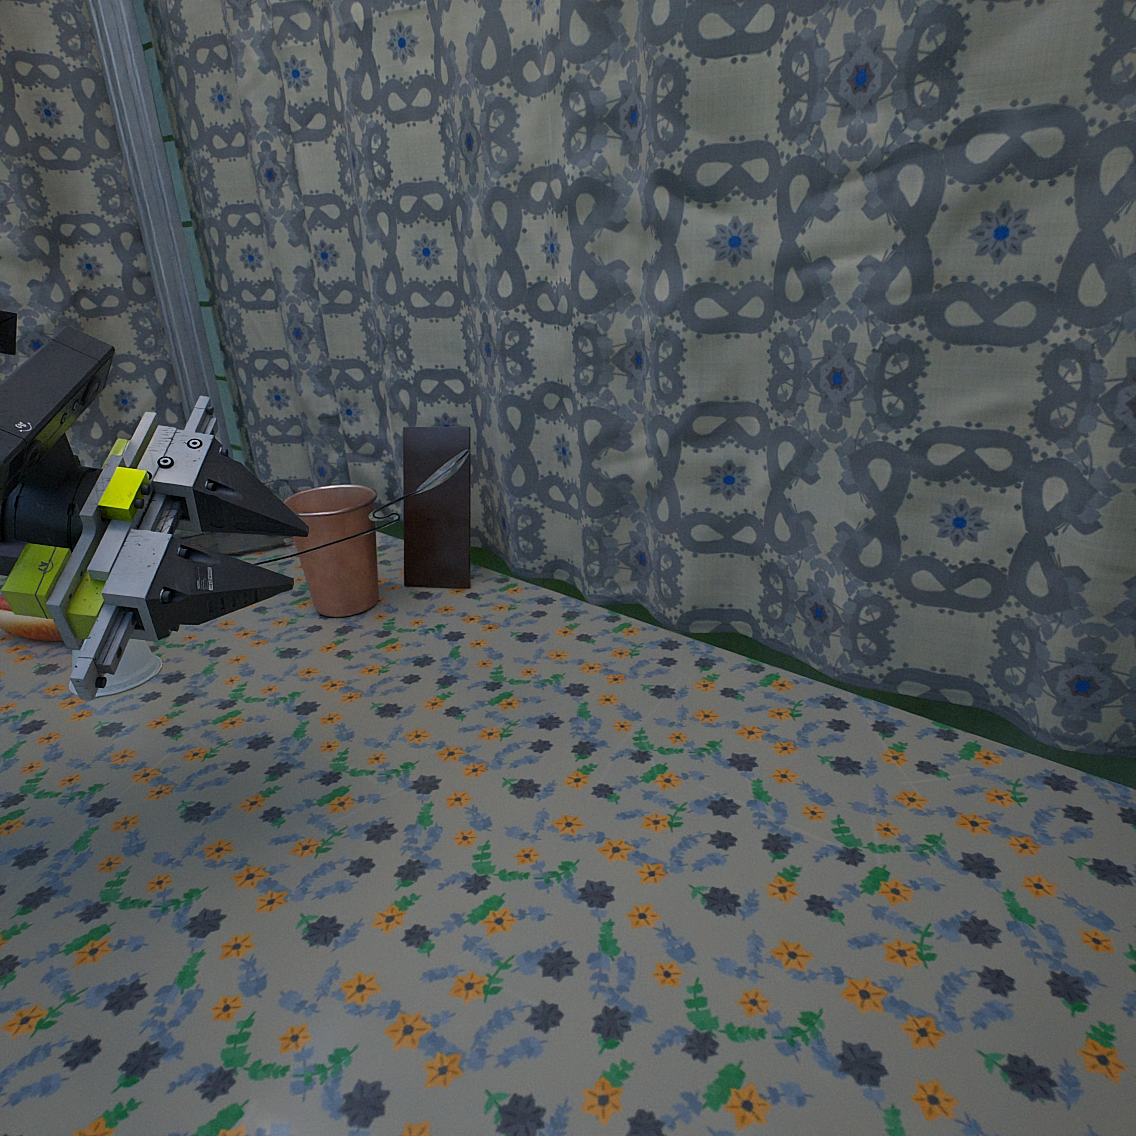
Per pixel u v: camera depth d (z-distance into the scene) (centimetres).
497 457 81.2
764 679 62.1
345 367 95.1
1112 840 44.7
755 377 60.1
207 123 97.0
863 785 50.0
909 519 54.5
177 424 116.4
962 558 53.7
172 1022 37.1
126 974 39.7
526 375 74.4
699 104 54.5
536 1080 33.7
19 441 36.2
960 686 57.1
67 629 40.1
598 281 64.7
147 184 102.2
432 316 82.1
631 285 64.5
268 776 53.9
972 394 49.9
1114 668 49.3
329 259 90.4
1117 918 39.8
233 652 70.7
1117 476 45.3
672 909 41.8
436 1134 31.9
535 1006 37.0
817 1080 33.1
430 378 84.8
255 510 46.2
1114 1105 31.6
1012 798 48.3
